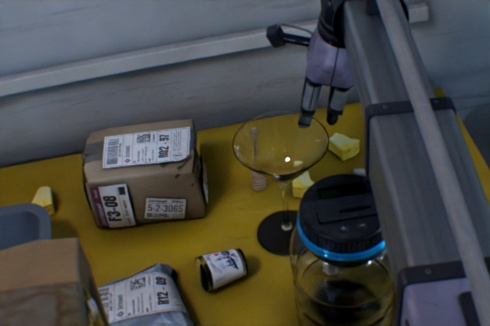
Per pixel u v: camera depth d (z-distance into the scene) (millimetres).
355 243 872
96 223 1197
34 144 1313
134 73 1262
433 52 1345
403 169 667
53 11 1164
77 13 1174
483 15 1314
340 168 1243
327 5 982
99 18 1187
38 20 1168
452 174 607
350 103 1353
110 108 1296
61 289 580
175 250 1148
